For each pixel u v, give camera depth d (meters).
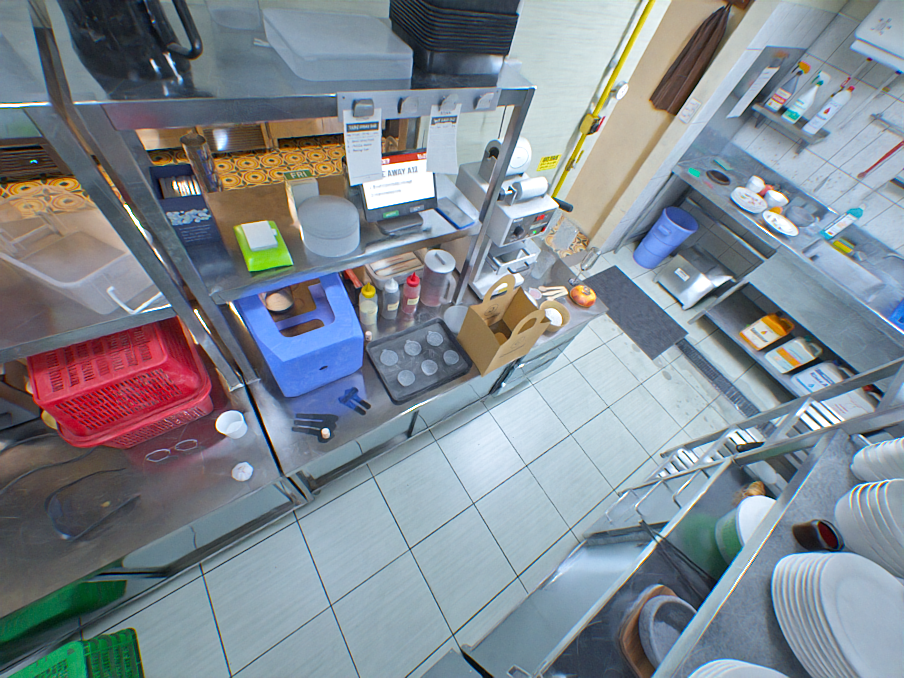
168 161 2.756
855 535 0.764
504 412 2.193
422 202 1.060
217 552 1.404
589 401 2.379
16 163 2.347
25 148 2.400
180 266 0.714
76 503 0.887
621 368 2.604
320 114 0.635
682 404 2.542
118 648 1.240
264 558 1.543
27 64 0.483
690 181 2.606
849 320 2.197
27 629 0.964
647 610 0.921
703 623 0.675
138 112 0.501
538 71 1.321
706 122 2.390
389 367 1.286
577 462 2.116
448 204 1.175
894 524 0.704
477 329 1.275
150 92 0.508
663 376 2.652
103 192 0.551
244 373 1.102
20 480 0.887
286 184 0.999
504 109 1.313
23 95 0.447
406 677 1.434
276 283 0.887
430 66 0.742
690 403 2.564
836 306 2.222
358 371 1.253
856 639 0.611
